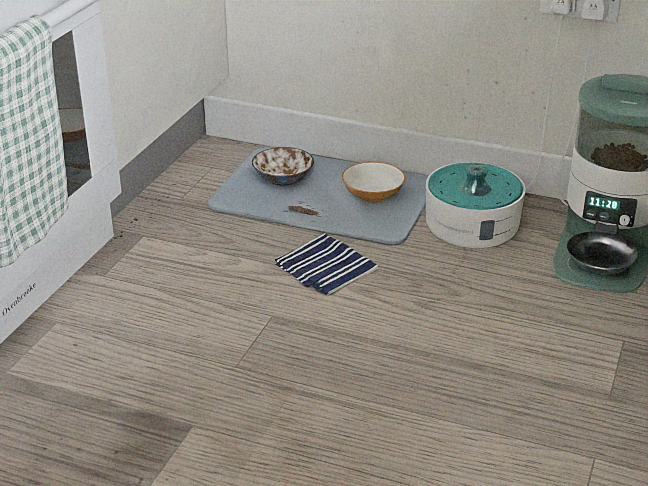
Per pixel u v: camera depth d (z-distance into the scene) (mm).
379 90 2233
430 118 2223
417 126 2244
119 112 1937
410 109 2229
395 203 2172
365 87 2242
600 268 1899
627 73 2020
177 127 2313
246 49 2302
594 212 1934
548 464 1543
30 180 1559
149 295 1902
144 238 2064
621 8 1963
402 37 2153
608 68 2029
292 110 2331
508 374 1716
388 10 2134
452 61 2139
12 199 1536
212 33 2230
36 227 1594
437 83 2176
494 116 2167
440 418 1627
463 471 1531
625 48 1997
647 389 1684
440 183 2080
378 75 2216
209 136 2434
